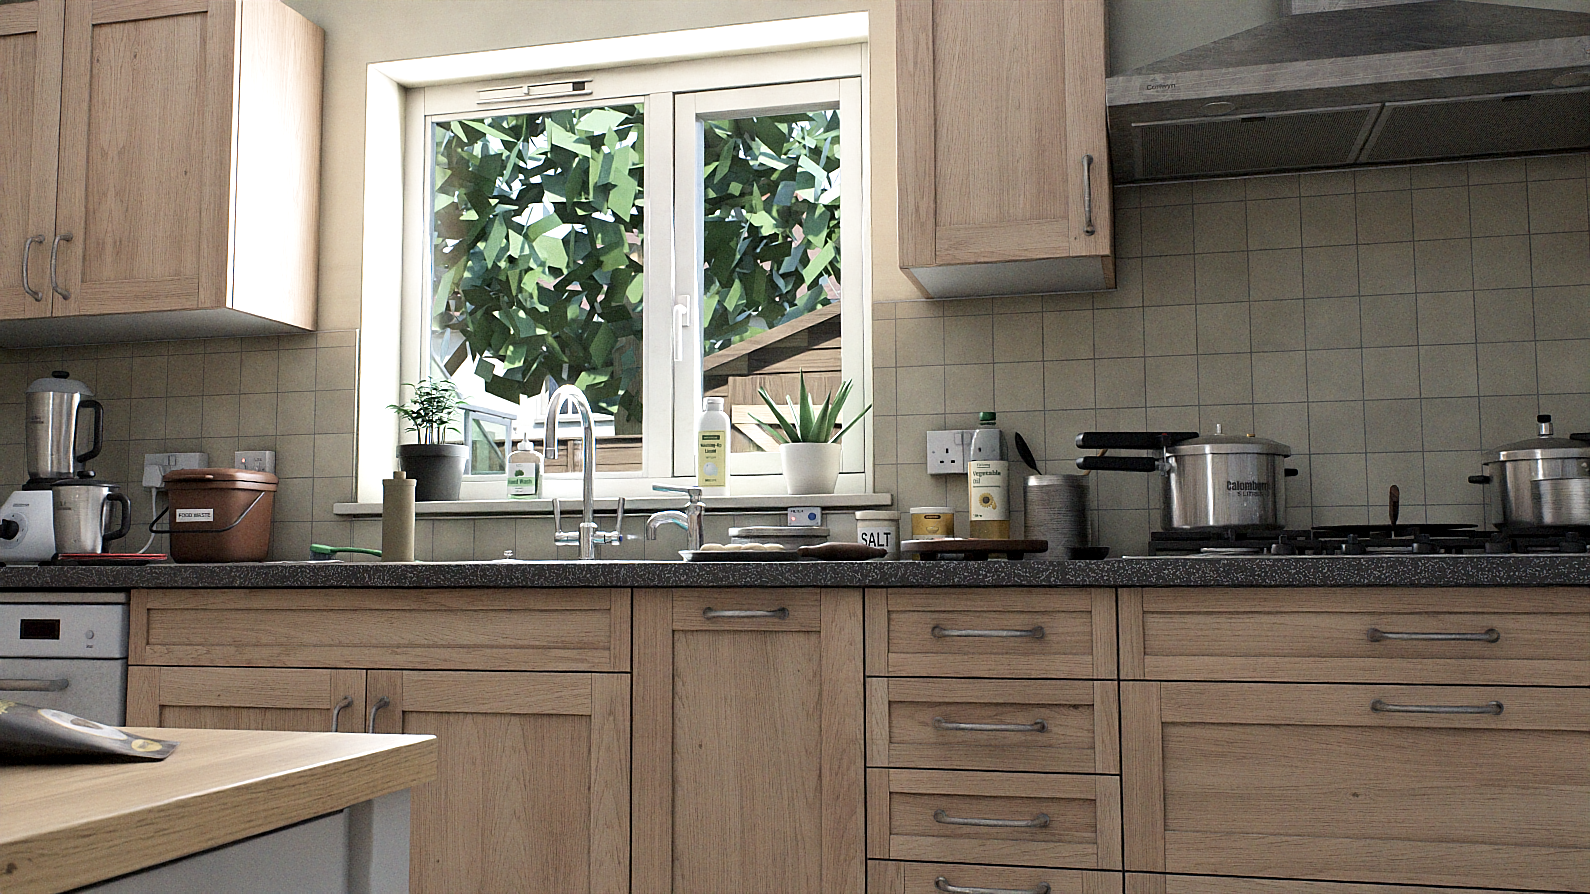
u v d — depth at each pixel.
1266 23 2.452
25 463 3.355
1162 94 2.283
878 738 2.209
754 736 2.268
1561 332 2.536
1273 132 2.429
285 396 3.191
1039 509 2.583
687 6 3.033
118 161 2.992
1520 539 2.077
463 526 3.051
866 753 2.212
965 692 2.181
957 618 2.202
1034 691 2.155
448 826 2.388
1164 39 2.769
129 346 3.309
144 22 3.006
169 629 2.560
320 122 3.228
